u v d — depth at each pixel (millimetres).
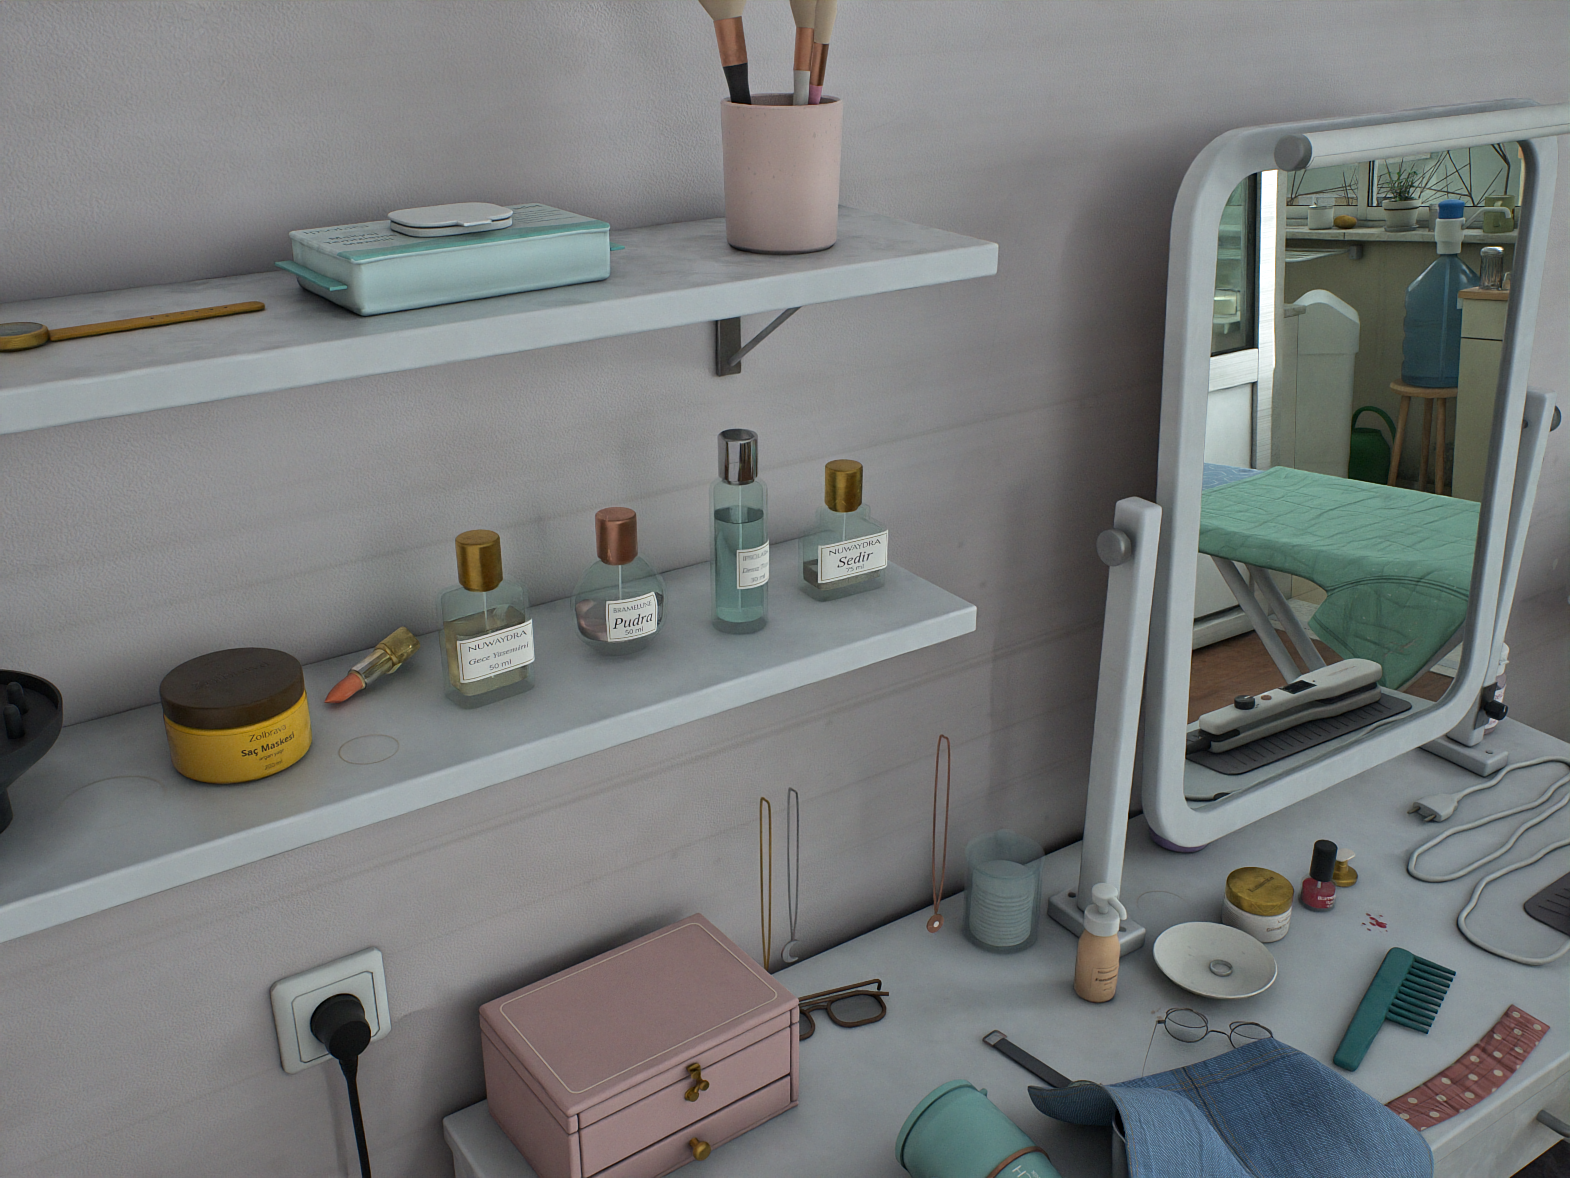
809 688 1331
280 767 911
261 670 921
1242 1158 1186
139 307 856
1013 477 1387
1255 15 1361
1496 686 1717
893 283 987
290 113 922
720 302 916
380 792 898
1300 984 1388
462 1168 1238
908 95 1176
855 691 1365
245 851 860
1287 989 1382
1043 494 1417
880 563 1157
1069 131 1283
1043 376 1364
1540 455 1600
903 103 1176
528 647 999
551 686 1018
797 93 1002
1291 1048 1249
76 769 919
